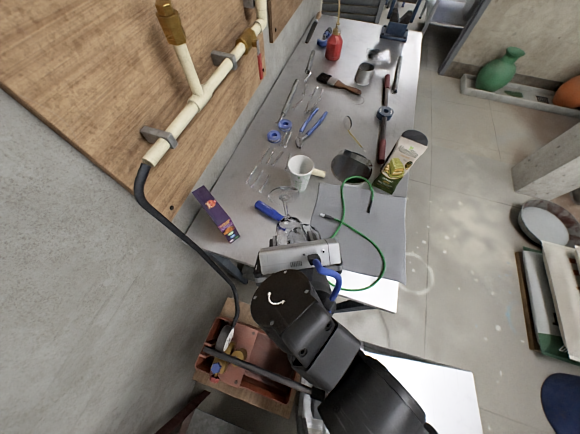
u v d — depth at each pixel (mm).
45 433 395
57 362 377
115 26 295
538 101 2259
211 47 488
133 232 454
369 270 590
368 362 159
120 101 331
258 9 553
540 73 2206
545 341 1194
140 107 365
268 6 710
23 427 354
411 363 520
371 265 597
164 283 614
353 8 2148
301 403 1017
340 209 674
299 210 670
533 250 1460
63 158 300
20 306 302
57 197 306
